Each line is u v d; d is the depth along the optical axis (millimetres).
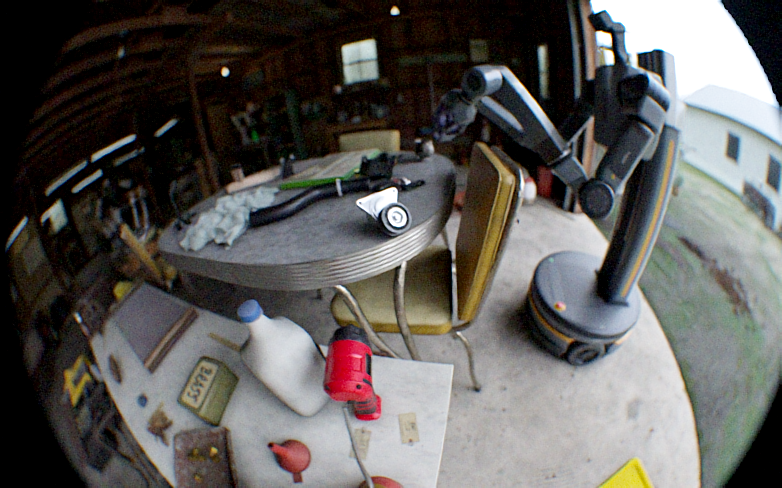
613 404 647
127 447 361
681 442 299
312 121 4085
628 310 759
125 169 4203
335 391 326
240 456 338
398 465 357
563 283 974
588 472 454
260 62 3483
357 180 680
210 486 242
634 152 403
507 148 3568
